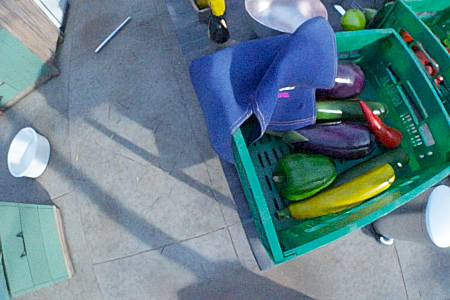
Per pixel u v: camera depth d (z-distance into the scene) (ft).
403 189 0.830
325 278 3.334
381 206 0.749
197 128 4.141
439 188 2.165
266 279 3.404
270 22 1.591
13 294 1.920
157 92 4.400
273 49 0.920
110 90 4.513
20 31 3.212
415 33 1.049
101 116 4.356
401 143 1.233
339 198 0.999
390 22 1.205
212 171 3.924
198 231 3.678
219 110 0.867
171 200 3.833
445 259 3.121
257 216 0.891
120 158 4.083
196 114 4.215
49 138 4.334
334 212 1.034
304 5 1.439
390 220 2.906
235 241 3.605
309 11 1.441
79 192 3.957
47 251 2.986
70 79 4.736
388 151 1.142
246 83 0.966
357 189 0.977
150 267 3.547
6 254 2.100
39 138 3.949
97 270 3.549
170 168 3.978
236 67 0.916
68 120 4.418
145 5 5.256
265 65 0.941
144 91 4.431
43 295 3.395
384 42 1.044
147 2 5.291
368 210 0.791
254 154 1.279
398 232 2.725
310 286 3.315
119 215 3.806
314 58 0.822
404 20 1.077
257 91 0.848
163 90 4.403
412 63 0.916
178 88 4.391
